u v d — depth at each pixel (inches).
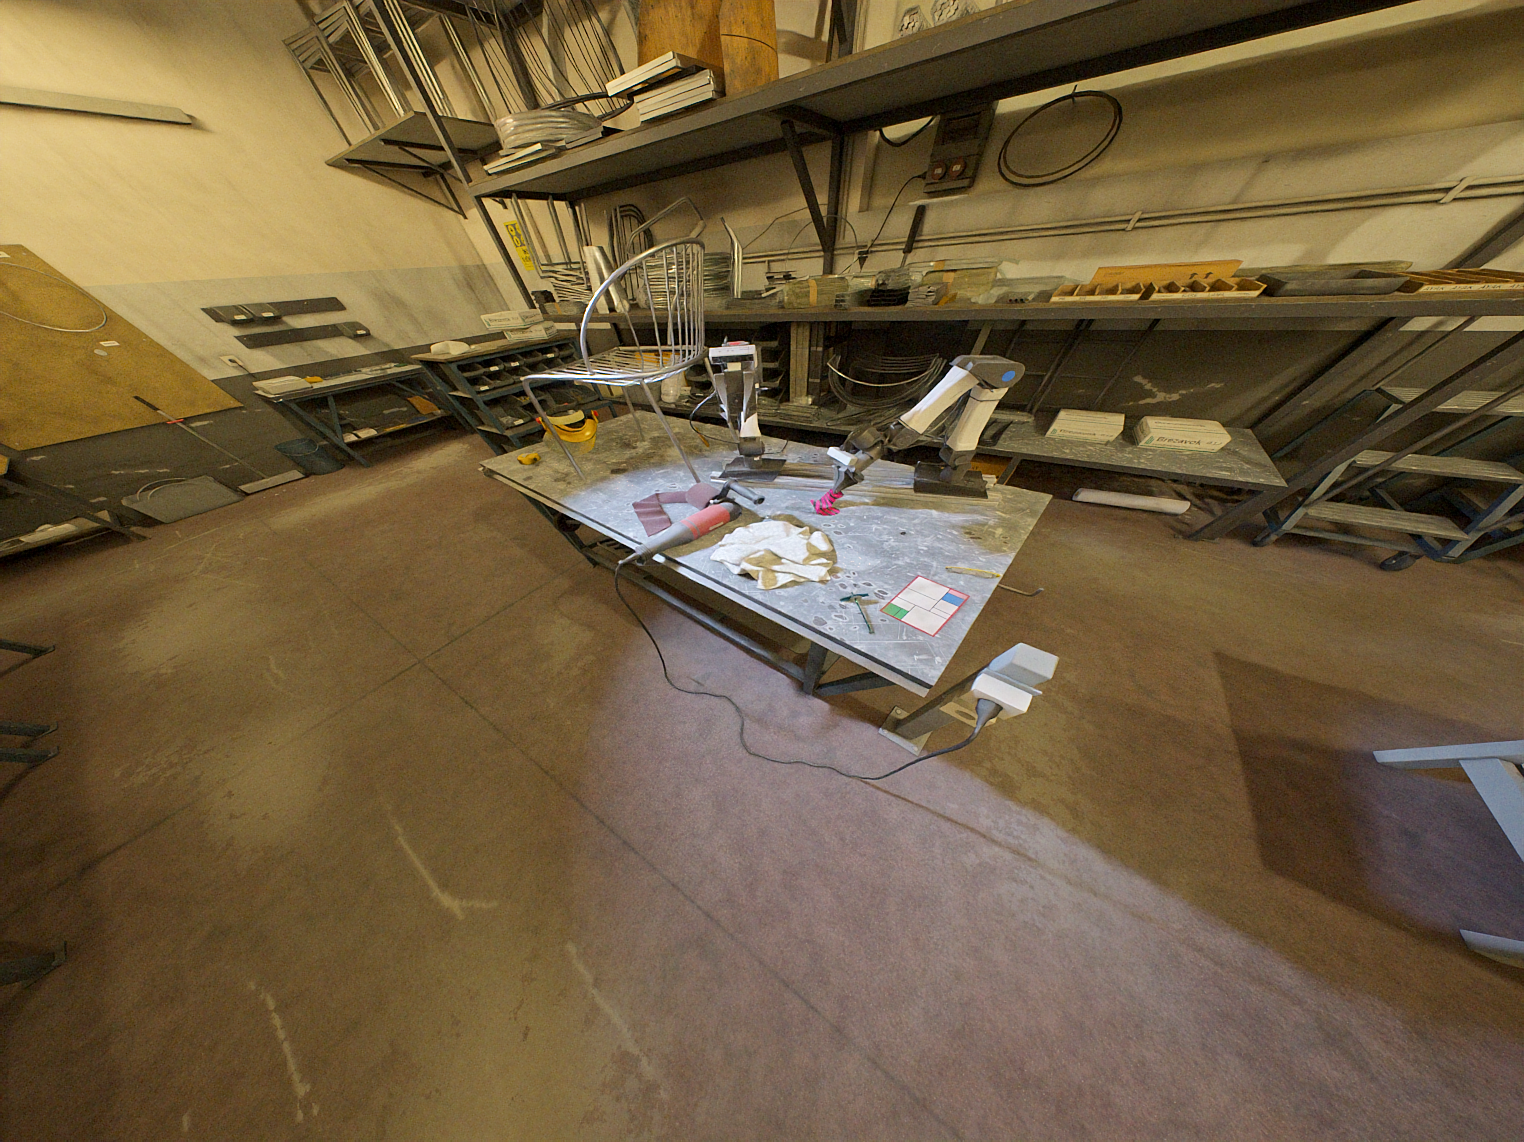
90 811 47.95
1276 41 50.90
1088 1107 26.76
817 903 36.22
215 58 92.62
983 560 34.03
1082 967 31.87
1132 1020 29.56
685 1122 27.44
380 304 134.02
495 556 86.55
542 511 70.72
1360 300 44.60
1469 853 35.69
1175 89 56.87
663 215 92.52
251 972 35.27
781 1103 27.78
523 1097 28.78
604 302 101.81
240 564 91.72
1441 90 48.39
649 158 83.44
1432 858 35.60
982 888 36.21
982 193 74.53
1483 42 45.37
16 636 76.33
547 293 113.73
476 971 34.27
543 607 71.86
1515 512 61.70
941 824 40.45
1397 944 31.63
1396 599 59.18
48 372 93.94
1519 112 47.24
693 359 39.81
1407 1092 26.34
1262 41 51.33
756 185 87.48
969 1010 30.52
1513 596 58.05
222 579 87.17
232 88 95.94
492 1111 28.39
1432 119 49.94
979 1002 30.80
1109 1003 30.29
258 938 37.14
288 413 128.83
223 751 53.15
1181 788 41.45
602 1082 29.06
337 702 58.25
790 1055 29.42
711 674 57.38
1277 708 47.43
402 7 85.08
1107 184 63.59
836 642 28.93
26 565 98.90
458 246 143.09
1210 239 62.82
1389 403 66.95
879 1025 30.25
